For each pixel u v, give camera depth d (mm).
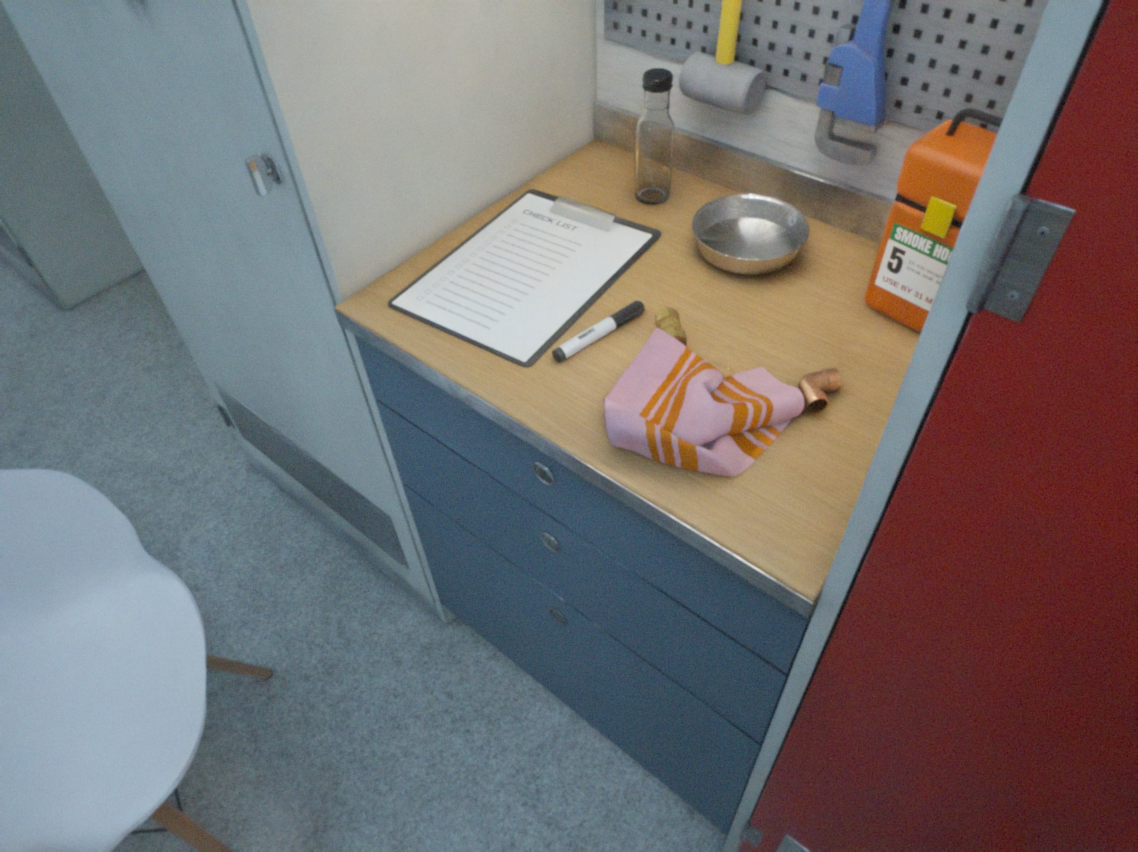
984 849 776
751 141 1094
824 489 774
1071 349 419
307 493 1764
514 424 866
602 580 1000
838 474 786
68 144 2247
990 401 470
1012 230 394
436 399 1004
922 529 571
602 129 1245
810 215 1088
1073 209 377
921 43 869
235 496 1923
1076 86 347
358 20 847
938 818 799
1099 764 595
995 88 847
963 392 479
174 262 1384
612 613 1042
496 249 1065
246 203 1022
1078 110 352
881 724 764
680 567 847
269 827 1406
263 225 1029
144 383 2214
